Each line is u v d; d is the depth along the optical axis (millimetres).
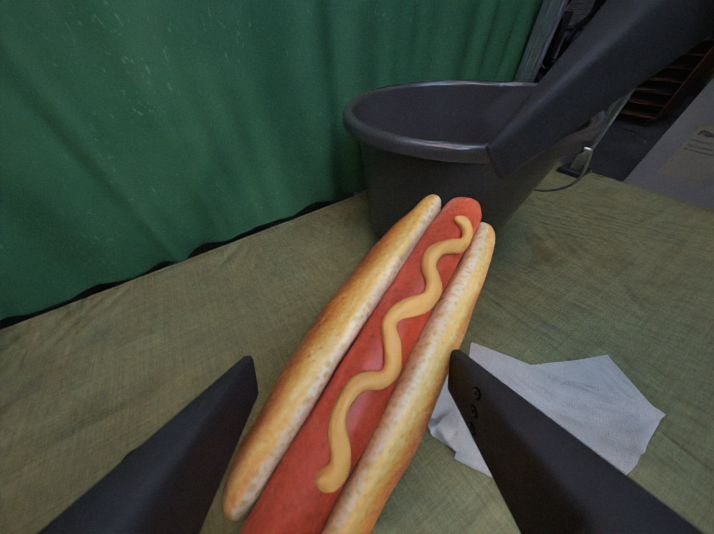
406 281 92
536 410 57
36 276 388
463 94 455
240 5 329
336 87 477
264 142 451
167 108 352
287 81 425
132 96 330
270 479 67
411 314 82
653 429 247
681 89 2814
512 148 90
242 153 448
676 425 261
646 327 340
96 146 330
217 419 62
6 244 350
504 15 570
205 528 225
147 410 298
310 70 425
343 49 436
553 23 586
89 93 311
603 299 376
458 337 90
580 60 77
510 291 395
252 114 415
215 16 326
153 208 415
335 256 475
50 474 259
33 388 325
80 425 291
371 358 77
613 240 466
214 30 334
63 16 270
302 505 59
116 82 318
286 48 397
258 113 417
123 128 349
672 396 280
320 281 432
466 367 75
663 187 1596
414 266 94
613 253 443
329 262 464
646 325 342
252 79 384
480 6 525
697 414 267
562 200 570
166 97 346
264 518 59
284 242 514
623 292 383
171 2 302
